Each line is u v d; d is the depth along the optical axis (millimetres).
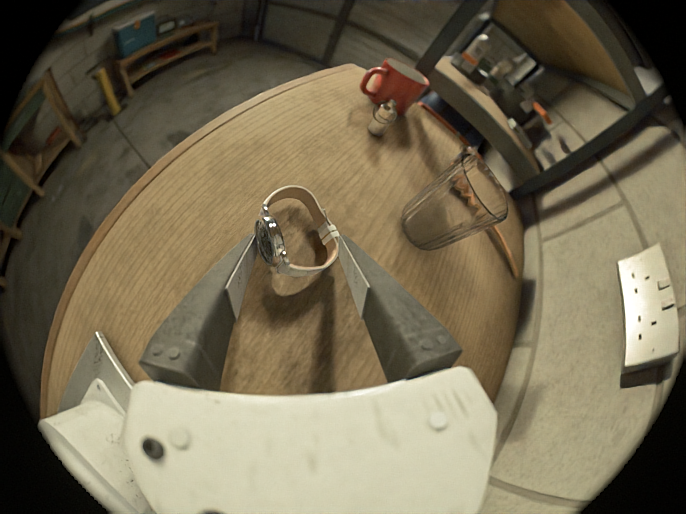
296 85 251
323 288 171
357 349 162
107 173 705
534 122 471
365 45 1441
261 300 150
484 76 382
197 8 787
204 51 1364
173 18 626
